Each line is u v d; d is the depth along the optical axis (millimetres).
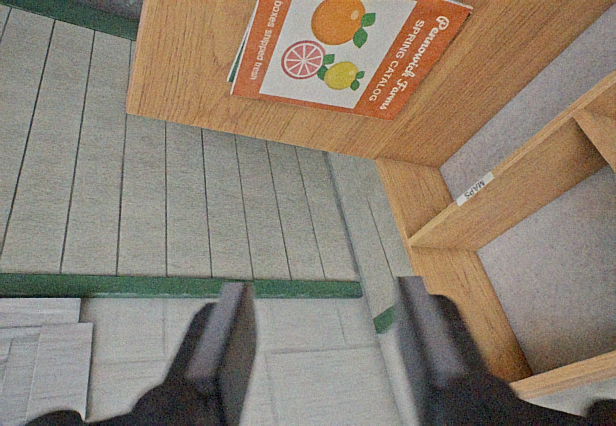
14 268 740
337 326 984
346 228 1183
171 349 790
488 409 67
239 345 96
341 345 959
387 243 1005
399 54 596
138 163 983
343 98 647
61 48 1079
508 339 678
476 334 653
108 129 1000
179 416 70
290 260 1019
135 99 592
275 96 618
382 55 592
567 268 628
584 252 609
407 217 742
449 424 65
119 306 792
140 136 1031
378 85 638
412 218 747
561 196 647
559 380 466
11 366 685
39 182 850
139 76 562
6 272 731
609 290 576
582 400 601
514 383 512
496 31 611
